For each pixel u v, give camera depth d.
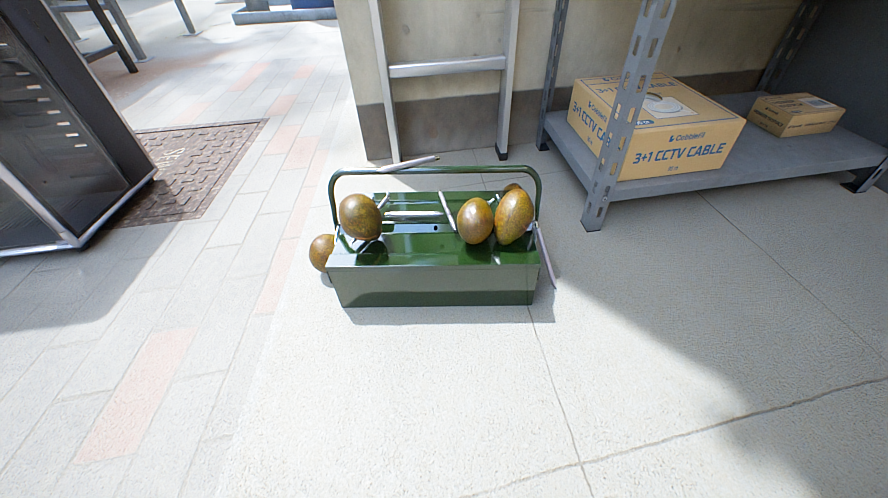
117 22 1.670
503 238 0.546
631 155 0.667
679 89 0.788
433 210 0.648
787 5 0.919
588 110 0.798
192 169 0.976
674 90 0.784
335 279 0.560
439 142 0.993
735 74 1.023
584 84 0.824
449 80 0.886
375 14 0.697
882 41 0.811
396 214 0.621
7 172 0.595
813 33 0.949
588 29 0.867
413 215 0.621
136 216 0.821
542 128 0.966
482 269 0.545
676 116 0.683
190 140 1.110
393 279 0.560
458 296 0.589
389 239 0.595
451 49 0.840
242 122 1.199
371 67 0.833
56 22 0.696
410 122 0.939
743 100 1.001
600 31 0.875
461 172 0.575
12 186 0.605
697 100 0.739
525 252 0.556
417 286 0.572
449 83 0.891
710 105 0.718
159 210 0.837
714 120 0.666
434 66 0.798
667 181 0.704
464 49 0.845
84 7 1.619
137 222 0.801
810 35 0.957
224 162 1.002
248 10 2.428
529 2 0.805
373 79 0.852
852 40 0.866
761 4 0.905
